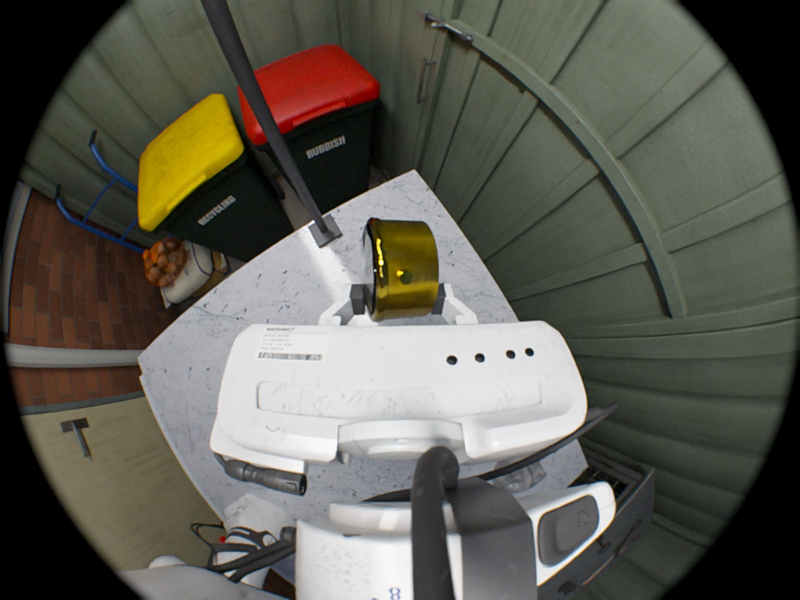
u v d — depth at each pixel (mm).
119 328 692
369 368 113
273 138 214
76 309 407
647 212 258
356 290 166
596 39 149
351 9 539
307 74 591
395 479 431
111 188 559
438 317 497
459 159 717
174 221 609
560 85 278
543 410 92
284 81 581
